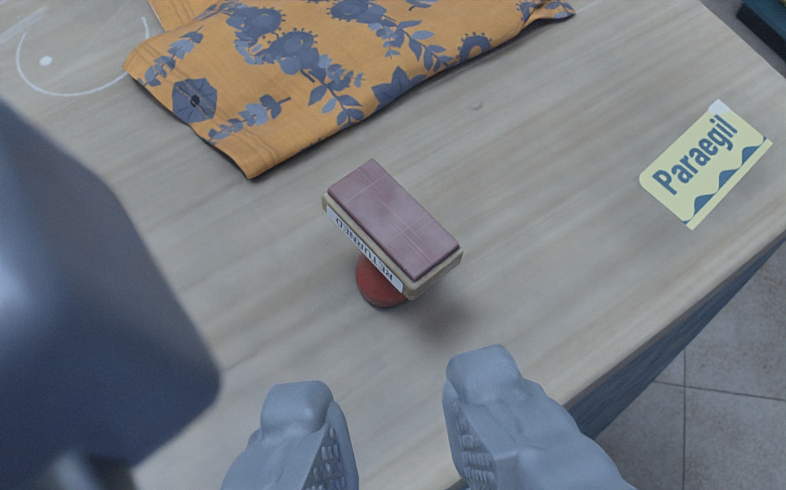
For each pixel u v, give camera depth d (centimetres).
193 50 40.4
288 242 37.7
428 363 35.0
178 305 5.8
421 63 41.2
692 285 37.6
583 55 44.8
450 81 43.2
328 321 35.8
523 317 36.4
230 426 33.1
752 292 142.3
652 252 38.5
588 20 46.3
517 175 40.3
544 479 14.3
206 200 38.6
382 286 34.4
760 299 141.6
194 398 5.3
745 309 140.4
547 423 16.3
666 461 125.6
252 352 34.8
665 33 46.2
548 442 15.6
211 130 39.9
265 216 38.4
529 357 35.4
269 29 41.4
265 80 40.1
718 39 46.3
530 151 41.1
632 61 44.8
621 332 36.2
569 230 38.8
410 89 42.8
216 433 32.9
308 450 16.8
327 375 34.5
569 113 42.6
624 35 45.9
